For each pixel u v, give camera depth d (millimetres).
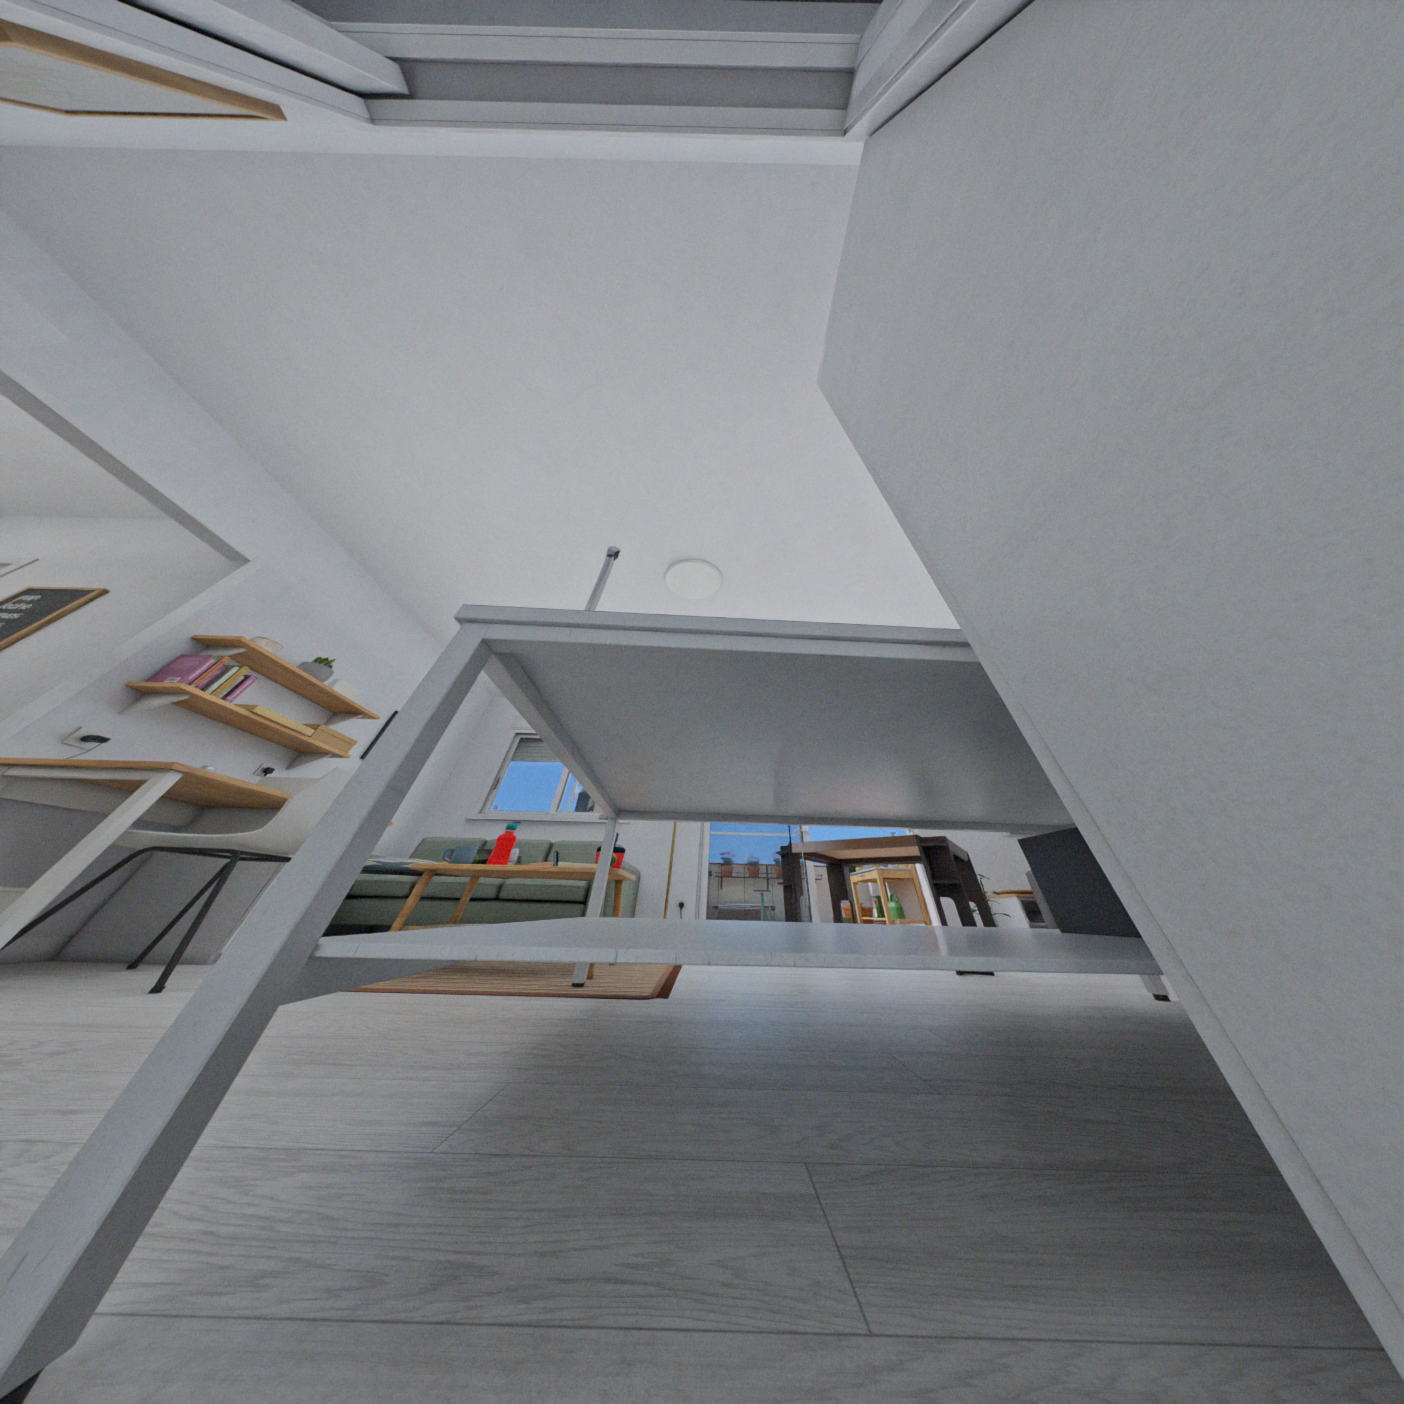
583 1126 448
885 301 693
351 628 2587
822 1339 231
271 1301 244
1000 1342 232
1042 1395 207
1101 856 269
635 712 769
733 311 1473
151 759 1694
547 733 796
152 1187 226
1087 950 440
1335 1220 164
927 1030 857
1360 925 160
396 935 399
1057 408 319
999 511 381
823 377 1131
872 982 1440
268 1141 405
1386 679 157
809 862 3247
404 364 1642
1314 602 176
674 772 1102
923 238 562
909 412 581
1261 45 203
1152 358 249
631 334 1539
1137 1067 673
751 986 1303
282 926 295
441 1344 223
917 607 2866
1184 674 224
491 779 3595
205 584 1869
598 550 2475
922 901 4277
